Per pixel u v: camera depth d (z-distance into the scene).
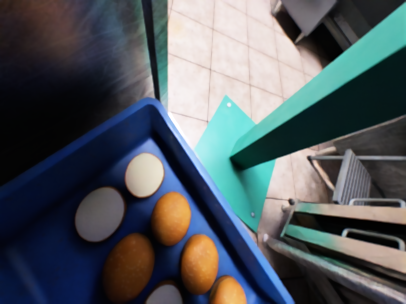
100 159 0.292
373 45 0.215
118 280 0.247
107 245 0.296
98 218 0.287
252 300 0.361
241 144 0.589
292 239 0.515
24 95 0.189
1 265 0.230
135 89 0.339
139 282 0.259
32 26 0.153
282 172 0.777
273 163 0.757
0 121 0.190
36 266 0.255
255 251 0.285
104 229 0.286
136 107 0.281
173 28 0.788
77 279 0.268
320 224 0.528
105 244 0.296
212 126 0.688
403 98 0.201
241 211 0.620
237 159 0.631
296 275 0.641
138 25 0.237
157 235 0.292
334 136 0.298
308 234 0.472
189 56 0.773
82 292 0.266
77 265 0.273
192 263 0.295
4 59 0.154
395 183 0.648
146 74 0.331
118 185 0.331
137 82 0.329
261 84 0.918
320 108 0.277
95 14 0.185
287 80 1.030
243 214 0.620
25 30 0.151
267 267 0.284
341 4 1.169
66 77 0.211
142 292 0.295
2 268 0.229
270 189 0.719
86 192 0.308
